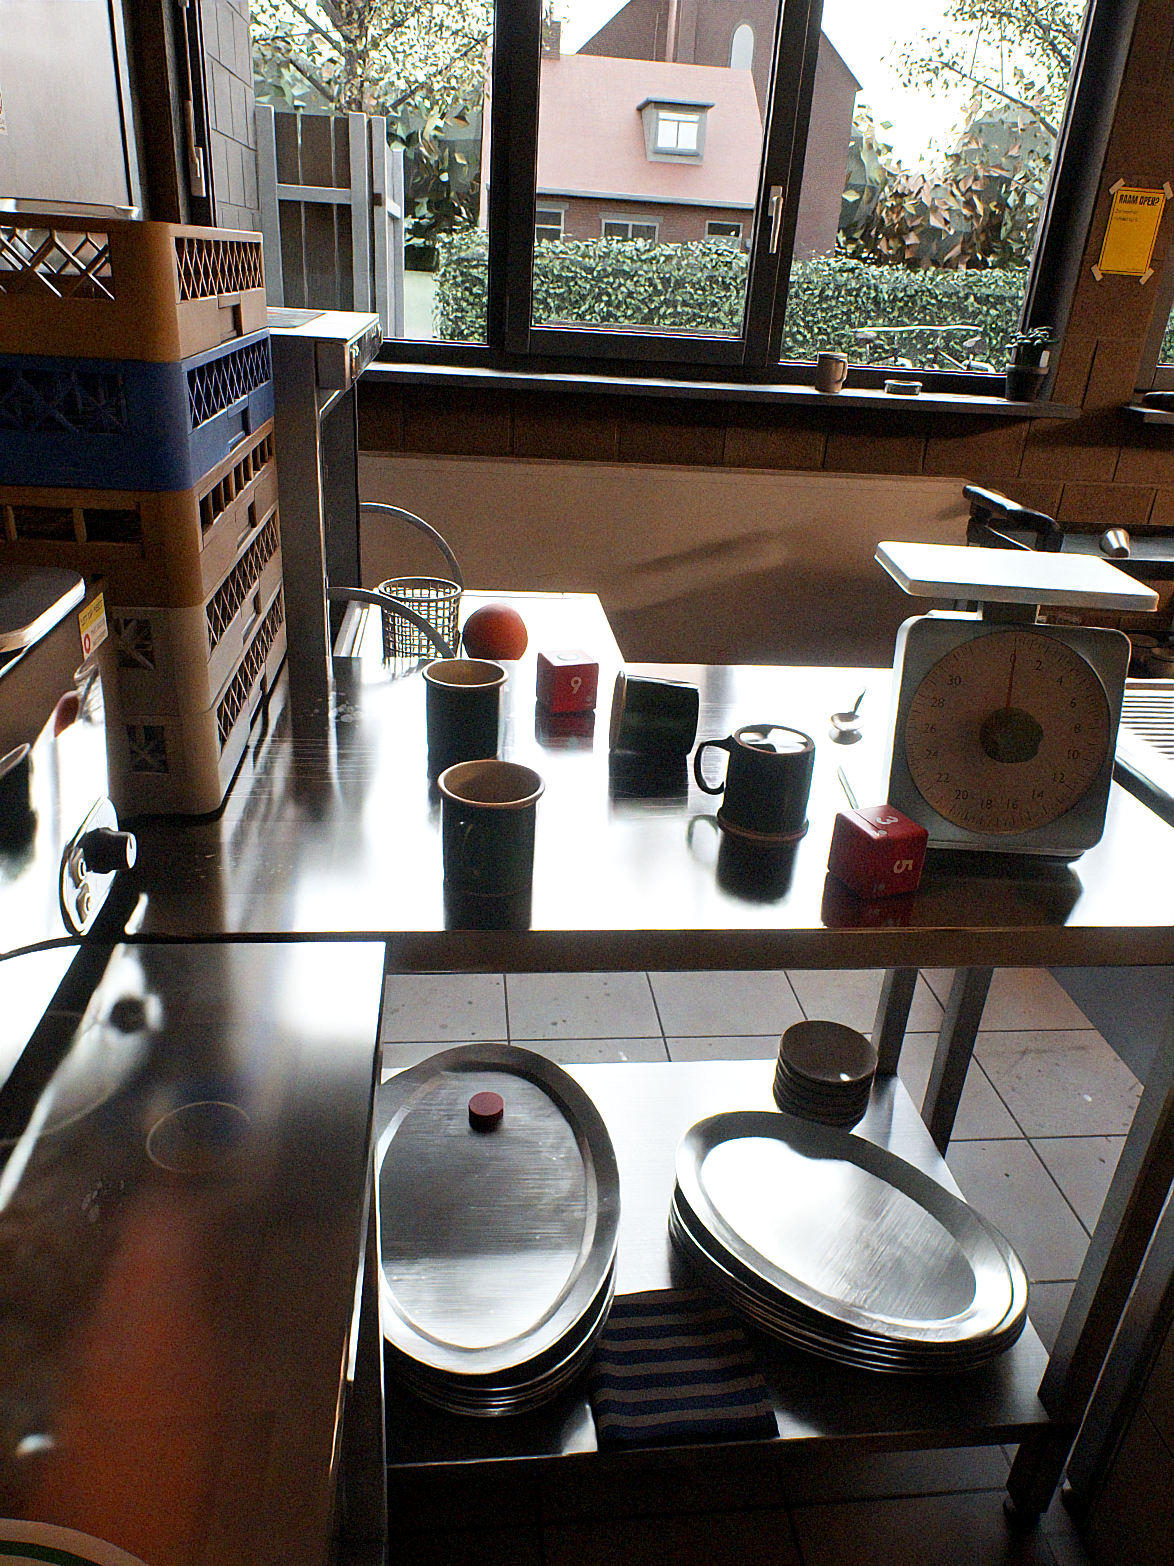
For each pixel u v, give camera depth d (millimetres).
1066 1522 1361
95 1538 433
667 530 3072
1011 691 1016
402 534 2998
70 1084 696
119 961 816
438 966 891
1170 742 1333
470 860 916
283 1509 470
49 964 719
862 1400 1271
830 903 955
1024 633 1009
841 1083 1546
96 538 1113
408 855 985
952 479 3172
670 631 3200
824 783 1182
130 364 849
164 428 874
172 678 959
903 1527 1343
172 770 996
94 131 2286
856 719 1342
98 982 792
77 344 841
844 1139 1537
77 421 1144
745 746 1033
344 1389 524
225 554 1047
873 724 1348
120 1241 590
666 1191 1541
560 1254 1351
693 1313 1356
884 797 1036
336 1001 789
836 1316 1275
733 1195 1447
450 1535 1302
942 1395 1283
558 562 3078
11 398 1020
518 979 2314
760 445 3180
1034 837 1032
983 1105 2046
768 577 3162
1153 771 1229
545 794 1115
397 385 3006
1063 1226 1793
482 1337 1243
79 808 774
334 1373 529
